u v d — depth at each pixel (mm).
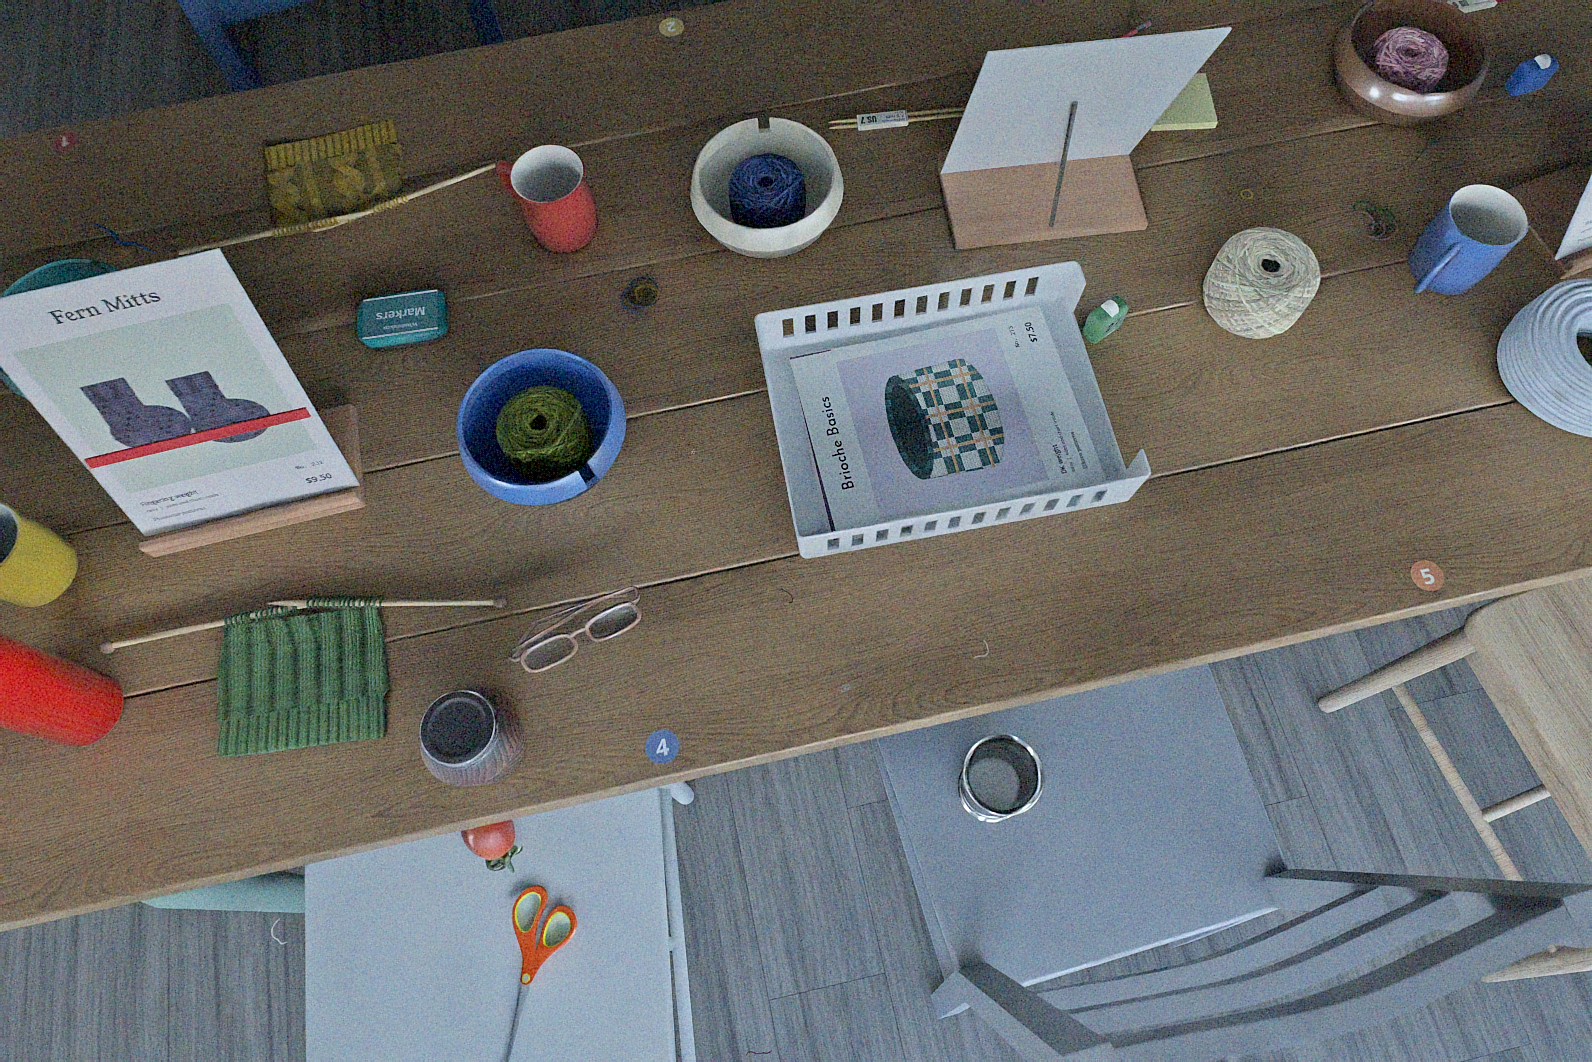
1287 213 1201
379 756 994
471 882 1231
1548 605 1321
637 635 1032
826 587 1046
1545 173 1214
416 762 991
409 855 1244
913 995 1587
